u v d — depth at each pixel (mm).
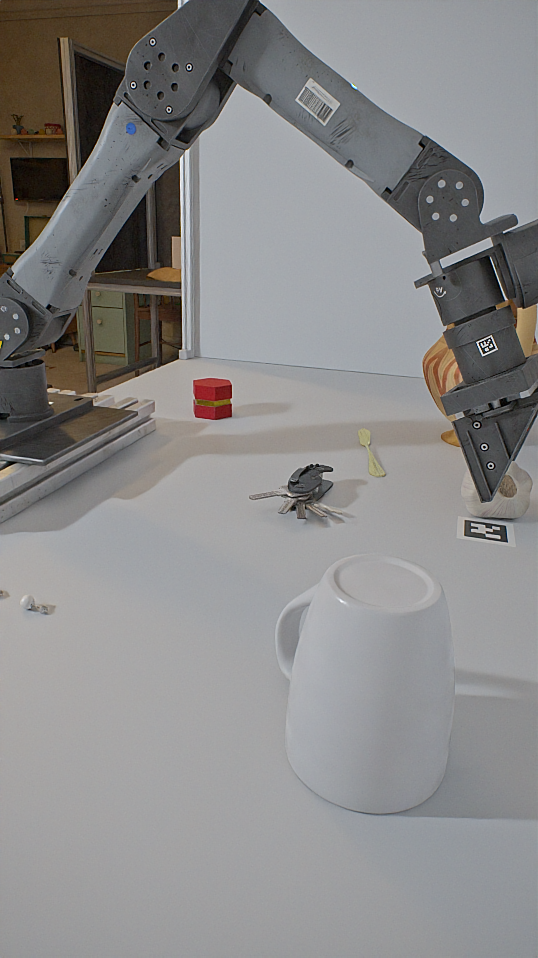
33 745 338
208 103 560
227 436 837
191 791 314
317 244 1177
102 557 528
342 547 558
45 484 633
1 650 411
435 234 533
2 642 419
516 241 532
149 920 256
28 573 500
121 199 587
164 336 5140
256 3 506
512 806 312
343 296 1195
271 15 511
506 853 288
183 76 520
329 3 1045
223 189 1194
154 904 262
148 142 554
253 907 262
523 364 559
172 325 5094
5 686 380
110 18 4460
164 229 3719
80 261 613
